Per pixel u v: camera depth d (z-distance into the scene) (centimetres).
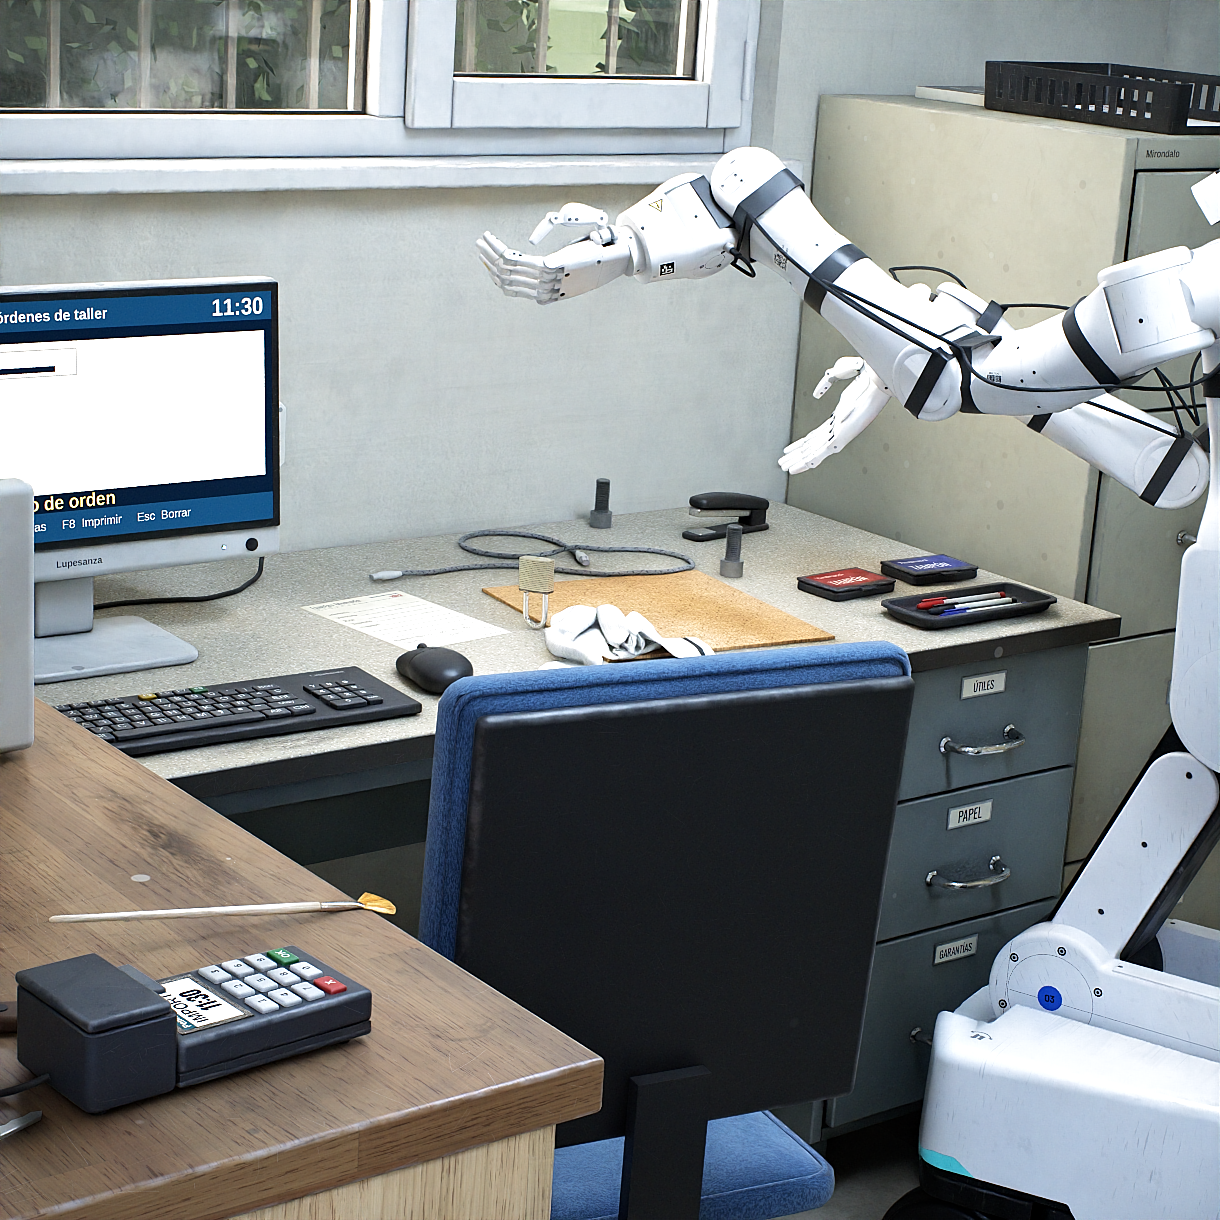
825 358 364.2
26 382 265.8
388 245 323.2
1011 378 261.5
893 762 213.3
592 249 272.1
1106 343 253.2
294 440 322.0
